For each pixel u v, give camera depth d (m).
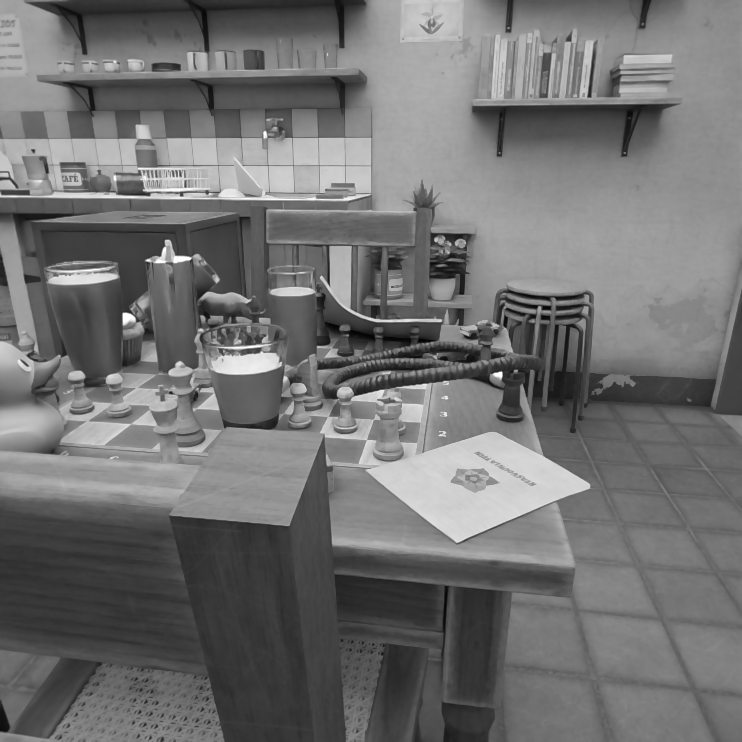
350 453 0.560
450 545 0.423
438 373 0.580
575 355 2.631
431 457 0.548
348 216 1.204
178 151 2.576
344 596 0.494
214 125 2.517
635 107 2.168
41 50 2.525
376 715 0.604
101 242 1.496
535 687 1.188
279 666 0.156
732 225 2.362
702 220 2.372
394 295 2.311
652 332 2.549
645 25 2.174
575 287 2.262
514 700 1.158
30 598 0.173
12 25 2.506
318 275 2.148
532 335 2.587
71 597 0.170
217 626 0.151
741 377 2.469
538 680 1.204
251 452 0.155
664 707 1.144
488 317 2.631
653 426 2.412
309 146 2.489
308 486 0.147
